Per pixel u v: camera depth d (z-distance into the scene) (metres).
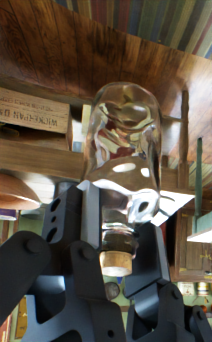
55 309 0.107
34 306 0.102
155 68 1.564
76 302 0.092
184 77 1.628
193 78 1.634
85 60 1.524
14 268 0.080
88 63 1.543
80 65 1.560
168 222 4.061
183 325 0.133
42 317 0.102
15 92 1.472
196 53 1.451
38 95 1.489
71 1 1.242
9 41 1.470
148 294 0.141
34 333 0.098
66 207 0.117
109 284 3.708
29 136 1.733
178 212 3.673
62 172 1.399
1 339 3.264
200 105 1.878
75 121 1.716
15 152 1.381
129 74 1.614
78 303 0.091
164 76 1.623
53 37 1.409
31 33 1.408
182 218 3.660
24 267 0.083
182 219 3.659
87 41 1.410
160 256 0.149
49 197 1.745
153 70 1.579
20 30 1.405
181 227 3.644
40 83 1.715
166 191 1.579
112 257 0.137
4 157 1.362
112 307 0.096
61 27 1.356
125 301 3.801
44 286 0.100
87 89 1.748
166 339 0.118
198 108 1.911
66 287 0.096
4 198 1.545
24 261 0.084
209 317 4.174
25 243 0.086
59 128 1.518
